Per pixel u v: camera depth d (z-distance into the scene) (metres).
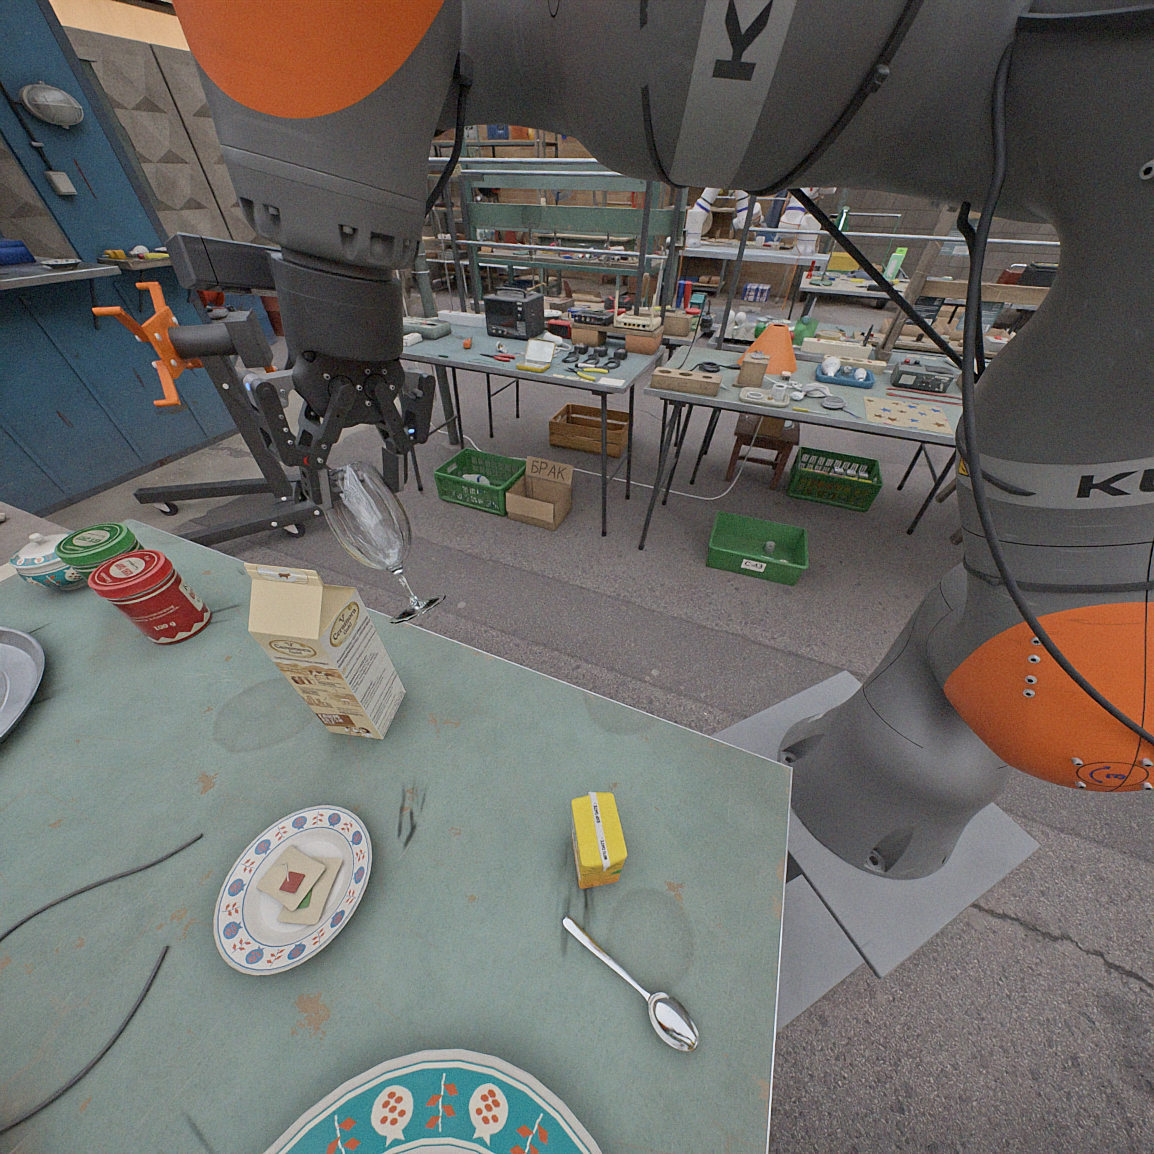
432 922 0.418
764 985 0.388
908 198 5.943
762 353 1.427
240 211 4.228
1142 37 0.161
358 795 0.502
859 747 0.540
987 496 0.313
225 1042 0.359
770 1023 0.371
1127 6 0.162
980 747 0.477
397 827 0.478
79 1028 0.363
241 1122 0.329
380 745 0.546
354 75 0.196
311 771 0.521
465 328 2.023
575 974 0.392
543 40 0.228
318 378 0.292
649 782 0.517
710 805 0.499
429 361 1.719
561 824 0.482
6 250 1.902
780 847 0.468
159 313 1.515
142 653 0.645
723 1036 0.365
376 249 0.249
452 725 0.567
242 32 0.182
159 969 0.391
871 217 6.193
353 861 0.442
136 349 2.260
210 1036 0.361
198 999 0.377
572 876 0.447
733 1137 0.326
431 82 0.222
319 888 0.426
